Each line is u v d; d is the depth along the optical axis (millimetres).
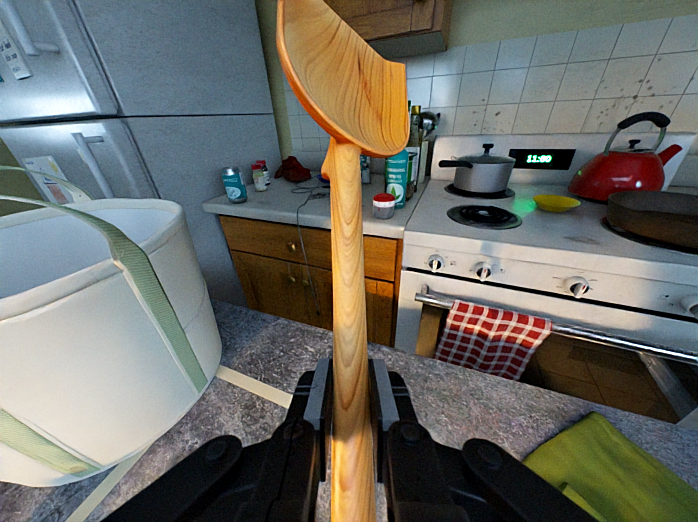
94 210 450
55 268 442
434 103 999
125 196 796
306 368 453
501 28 826
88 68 621
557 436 336
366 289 833
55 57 613
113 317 262
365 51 156
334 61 134
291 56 106
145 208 458
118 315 266
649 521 266
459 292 631
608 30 741
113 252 246
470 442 64
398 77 168
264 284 1062
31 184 1700
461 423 363
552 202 723
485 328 574
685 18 680
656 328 494
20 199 191
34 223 414
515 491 52
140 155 765
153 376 321
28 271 417
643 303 493
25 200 193
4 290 395
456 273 622
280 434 66
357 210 116
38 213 414
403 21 674
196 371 392
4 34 636
